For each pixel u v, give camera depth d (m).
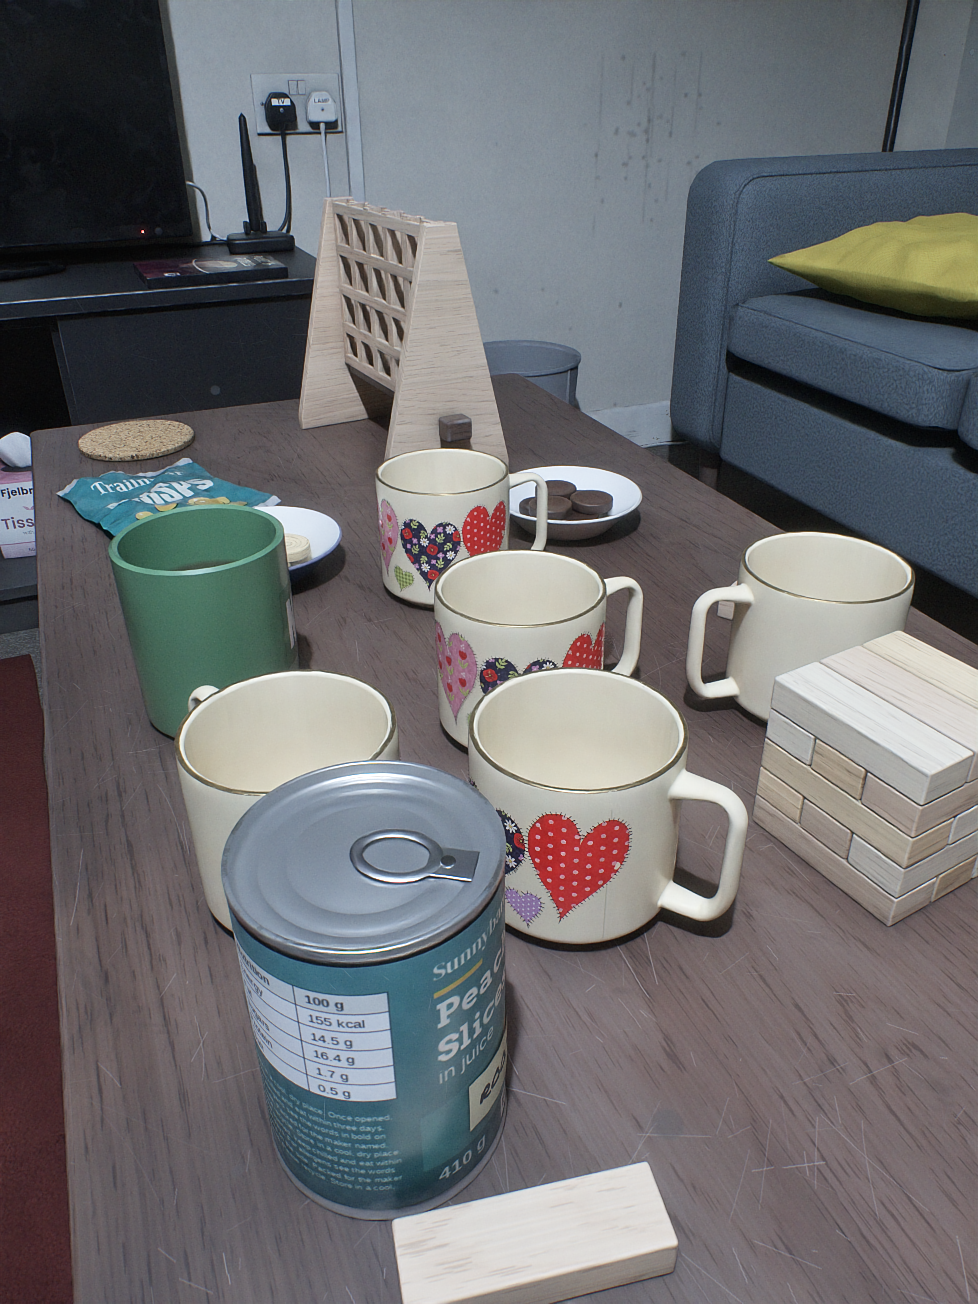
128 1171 0.299
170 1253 0.278
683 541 0.693
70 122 1.355
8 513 1.496
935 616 1.506
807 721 0.389
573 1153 0.303
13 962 0.926
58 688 0.534
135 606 0.454
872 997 0.352
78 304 1.278
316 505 0.756
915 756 0.351
